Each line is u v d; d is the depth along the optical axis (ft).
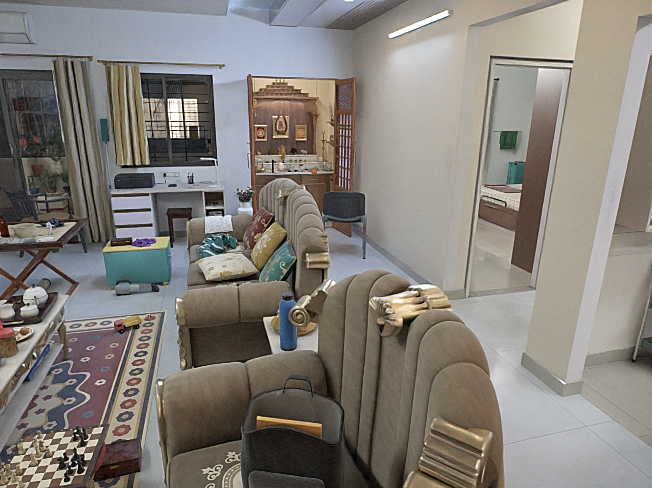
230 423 5.282
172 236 17.752
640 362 9.821
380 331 4.453
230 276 10.002
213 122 18.448
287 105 22.710
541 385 8.956
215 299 7.740
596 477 6.666
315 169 22.290
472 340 3.674
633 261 9.113
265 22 17.719
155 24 16.723
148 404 8.222
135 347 10.211
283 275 8.780
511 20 11.045
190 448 5.187
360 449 5.413
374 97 16.982
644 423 7.855
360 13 15.561
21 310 8.167
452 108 11.739
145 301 12.737
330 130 23.179
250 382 5.407
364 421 5.262
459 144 11.674
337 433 4.265
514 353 10.159
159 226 18.956
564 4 11.299
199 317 7.650
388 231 16.543
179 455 4.985
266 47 18.003
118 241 13.525
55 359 9.669
